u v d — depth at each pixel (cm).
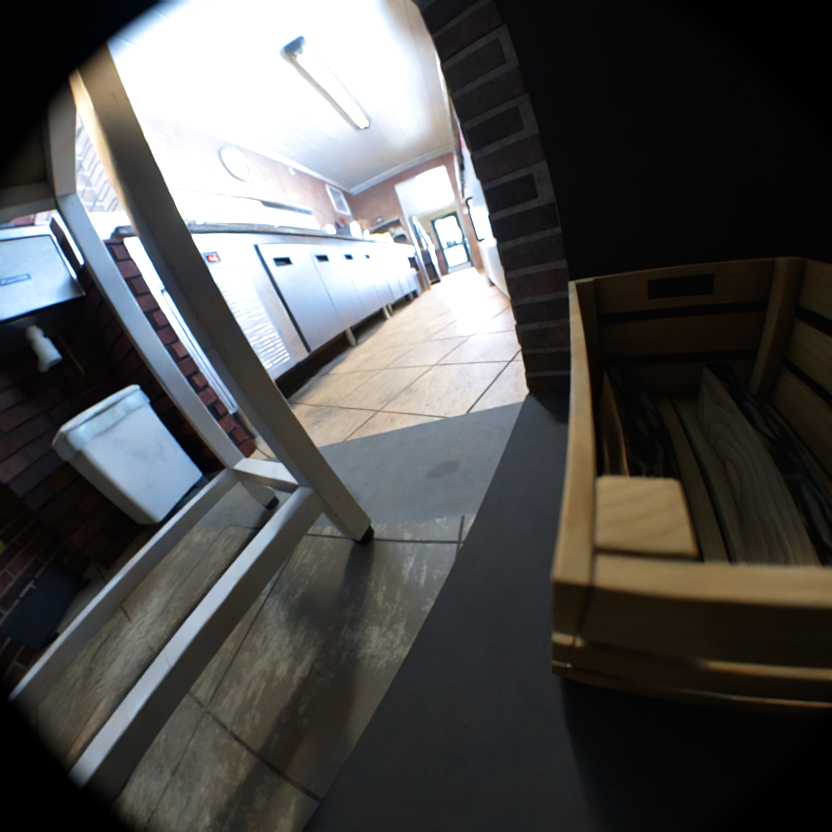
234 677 24.2
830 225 12.9
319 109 173.4
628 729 11.1
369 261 233.7
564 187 27.3
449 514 37.7
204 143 132.9
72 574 50.6
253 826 10.9
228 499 65.5
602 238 29.1
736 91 11.4
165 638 31.0
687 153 17.9
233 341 22.0
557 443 37.2
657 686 9.1
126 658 28.2
